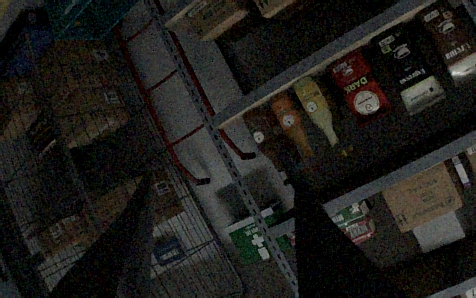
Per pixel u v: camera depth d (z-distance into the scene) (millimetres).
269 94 1457
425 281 1556
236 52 1981
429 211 1375
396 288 118
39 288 1899
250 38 1941
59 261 2060
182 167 1983
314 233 142
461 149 1232
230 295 2243
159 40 2143
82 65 1937
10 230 1902
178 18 1586
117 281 111
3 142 2094
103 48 2120
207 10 1529
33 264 1861
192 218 2248
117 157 2336
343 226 1468
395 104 1736
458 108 1633
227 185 2124
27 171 2184
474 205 1667
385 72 1729
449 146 1246
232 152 2080
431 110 1680
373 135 1797
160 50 2150
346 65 1421
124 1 1845
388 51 1333
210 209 2191
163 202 2020
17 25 1754
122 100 2309
